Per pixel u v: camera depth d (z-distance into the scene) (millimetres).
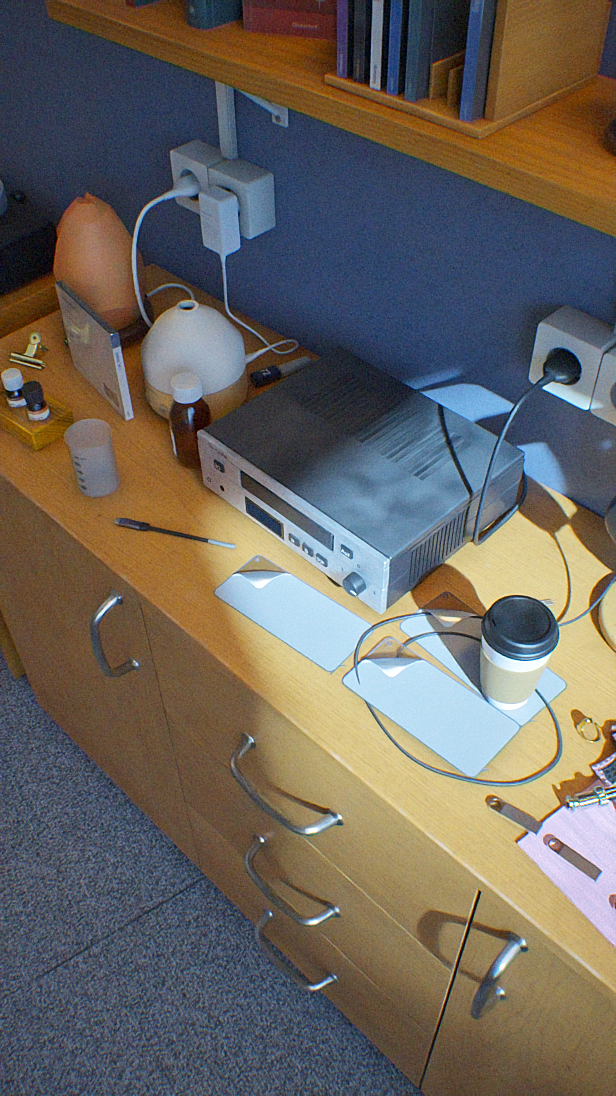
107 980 1465
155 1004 1439
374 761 825
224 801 1198
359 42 702
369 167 998
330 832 978
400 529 900
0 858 1605
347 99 724
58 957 1489
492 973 781
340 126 736
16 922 1529
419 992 1056
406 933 980
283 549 1000
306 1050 1392
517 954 786
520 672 798
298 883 1161
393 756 828
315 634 921
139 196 1340
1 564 1366
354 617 935
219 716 1031
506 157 652
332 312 1173
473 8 619
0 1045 1399
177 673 1055
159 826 1556
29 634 1479
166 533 1015
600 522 1022
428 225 983
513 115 685
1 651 1909
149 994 1450
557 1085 910
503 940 813
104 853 1610
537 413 1017
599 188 619
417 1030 1143
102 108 1287
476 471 954
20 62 1372
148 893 1561
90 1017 1427
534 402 1011
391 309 1093
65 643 1345
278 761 974
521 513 1033
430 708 851
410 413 1018
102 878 1579
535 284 925
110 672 1118
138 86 1204
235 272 1273
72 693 1485
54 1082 1364
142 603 975
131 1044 1400
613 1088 818
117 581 995
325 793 928
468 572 975
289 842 1097
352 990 1255
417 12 652
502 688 824
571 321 889
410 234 1008
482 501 908
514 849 767
